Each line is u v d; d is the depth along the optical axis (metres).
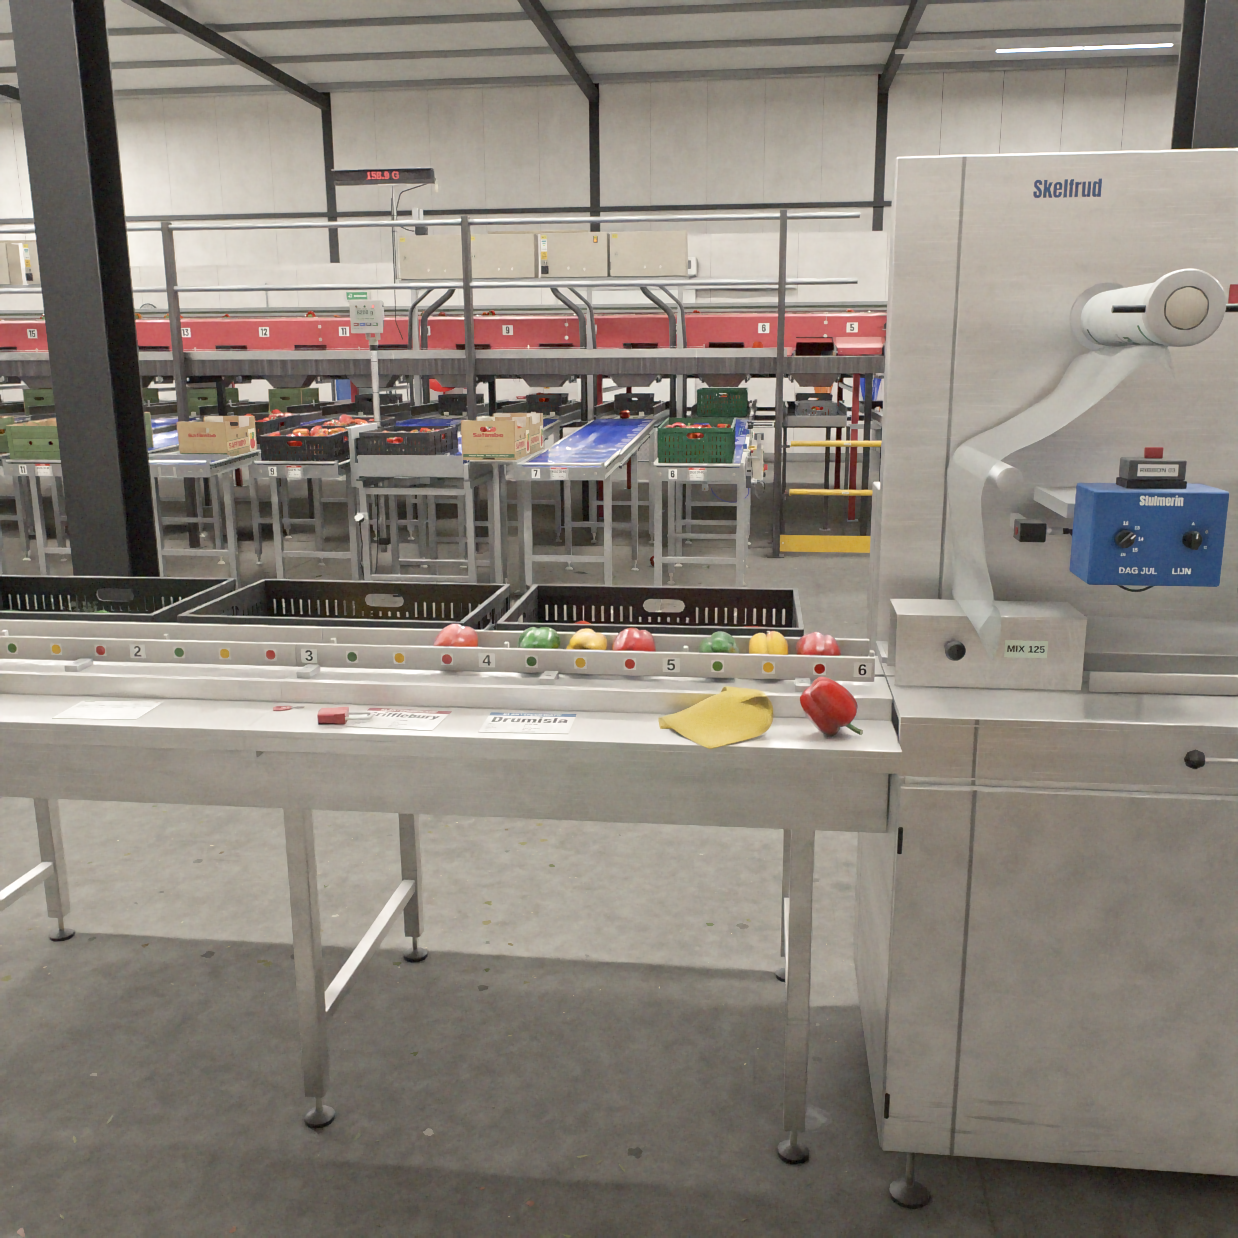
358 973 2.452
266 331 10.584
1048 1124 1.948
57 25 4.965
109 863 3.451
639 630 2.268
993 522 2.201
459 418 9.483
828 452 9.708
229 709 2.027
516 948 2.945
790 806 2.002
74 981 2.800
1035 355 2.126
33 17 4.970
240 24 16.374
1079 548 1.893
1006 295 2.109
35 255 10.333
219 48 16.555
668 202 20.391
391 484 7.084
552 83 20.092
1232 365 2.091
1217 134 4.630
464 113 20.462
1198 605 2.190
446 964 2.869
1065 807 1.825
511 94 20.301
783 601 2.619
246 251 21.445
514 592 7.290
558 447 7.317
